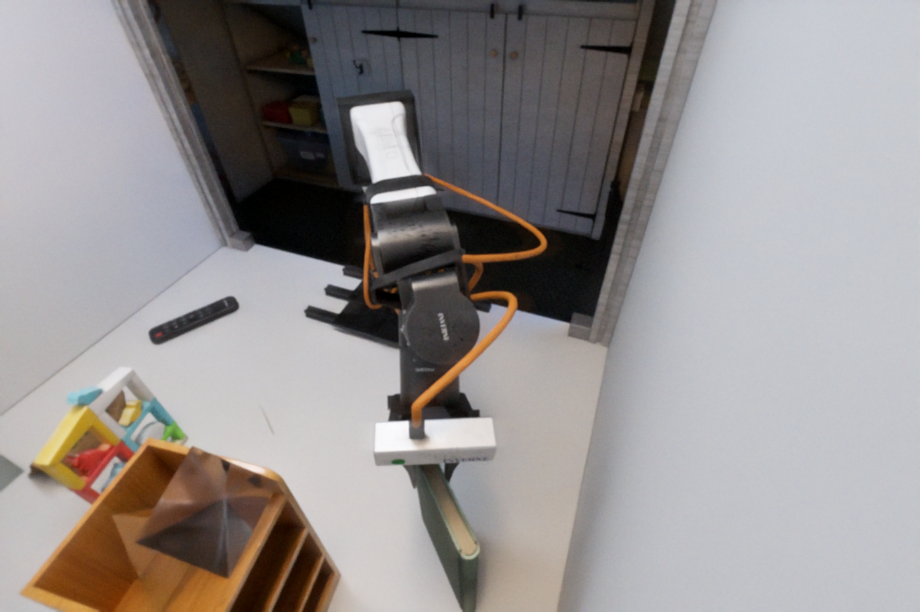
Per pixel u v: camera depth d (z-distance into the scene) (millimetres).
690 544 155
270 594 418
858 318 92
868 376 84
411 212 421
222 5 2408
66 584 353
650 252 528
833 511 84
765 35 229
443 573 579
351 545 607
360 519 632
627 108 1983
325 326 919
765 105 197
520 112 2167
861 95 113
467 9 1978
